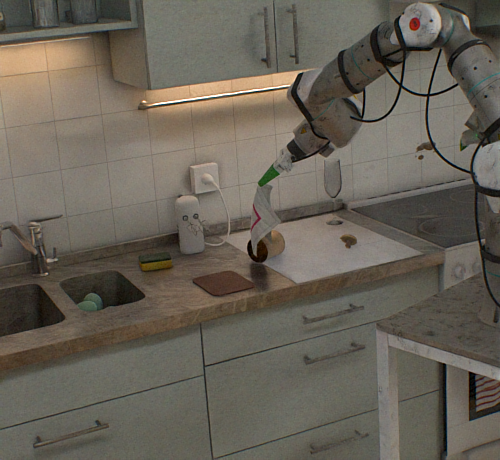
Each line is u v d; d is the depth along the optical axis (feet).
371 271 8.890
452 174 11.571
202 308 8.197
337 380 9.164
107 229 9.789
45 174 9.375
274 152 10.433
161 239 10.030
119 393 8.174
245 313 8.541
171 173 9.957
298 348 8.880
